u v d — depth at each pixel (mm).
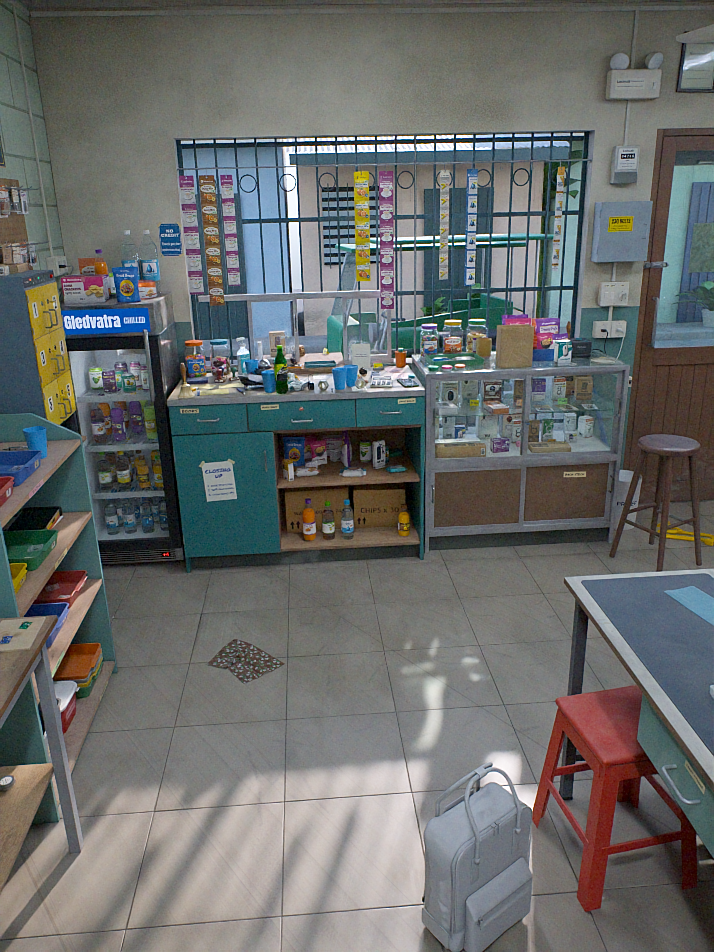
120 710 2786
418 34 3618
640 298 4129
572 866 2080
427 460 3812
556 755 2148
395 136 3835
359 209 3791
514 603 3462
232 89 3639
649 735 1631
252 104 3667
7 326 2598
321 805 2316
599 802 1874
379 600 3520
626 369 3729
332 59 3627
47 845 2195
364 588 3635
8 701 1642
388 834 2202
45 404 2704
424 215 3986
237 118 3683
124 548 3830
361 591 3607
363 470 3891
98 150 3685
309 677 2954
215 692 2875
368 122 3732
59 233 3771
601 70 3731
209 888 2041
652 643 1773
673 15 3672
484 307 7305
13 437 2660
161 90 3618
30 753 2187
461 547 4025
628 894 1991
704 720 1506
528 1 3587
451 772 2438
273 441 3638
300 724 2684
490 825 1800
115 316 3446
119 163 3711
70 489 2740
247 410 3558
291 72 3633
